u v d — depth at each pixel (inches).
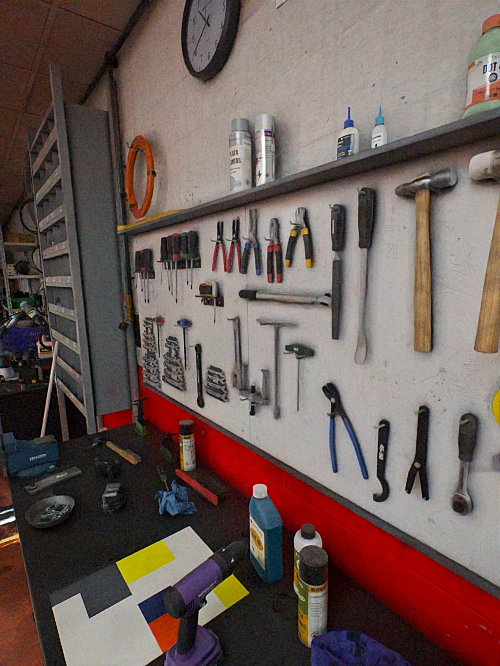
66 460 64.24
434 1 25.37
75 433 115.50
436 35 25.53
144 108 63.79
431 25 25.71
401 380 30.00
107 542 44.15
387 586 34.75
